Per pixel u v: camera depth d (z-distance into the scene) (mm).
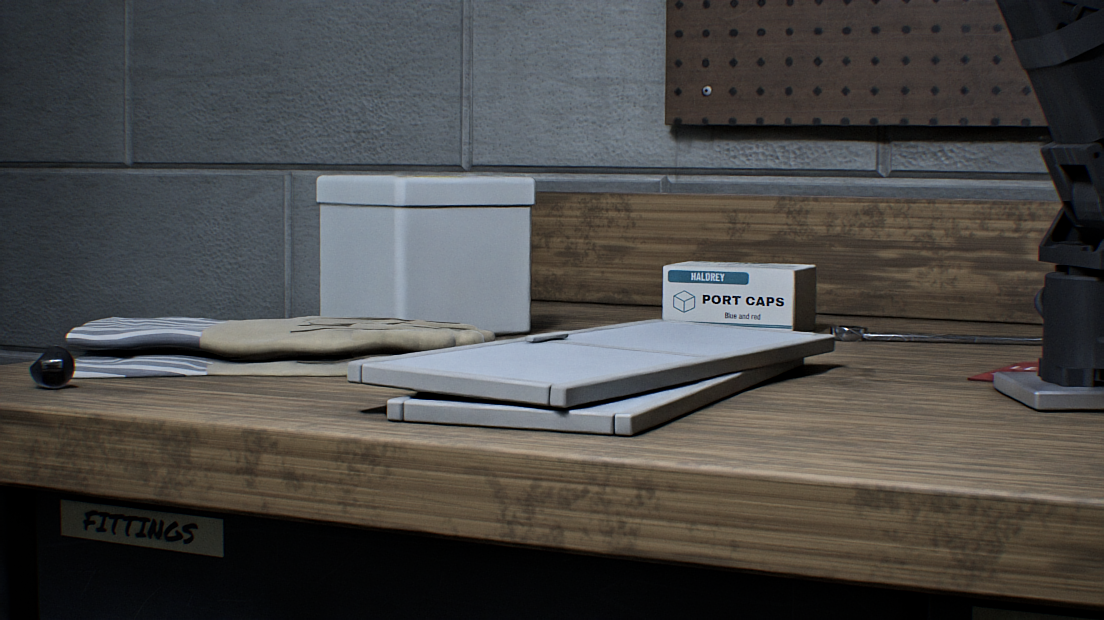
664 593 855
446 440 855
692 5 1627
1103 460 810
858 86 1565
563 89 1719
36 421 957
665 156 1678
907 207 1539
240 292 1902
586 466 815
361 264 1346
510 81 1743
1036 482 753
